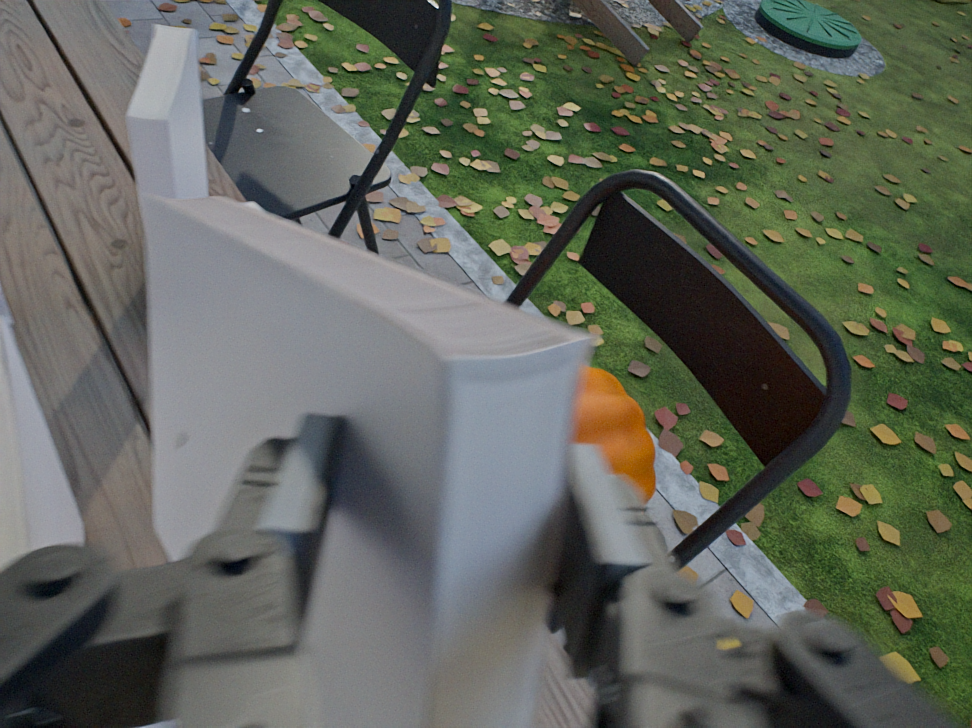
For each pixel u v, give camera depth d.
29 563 0.081
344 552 0.135
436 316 0.121
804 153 2.759
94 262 0.606
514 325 0.117
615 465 0.681
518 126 2.426
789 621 0.092
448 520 0.105
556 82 2.714
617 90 2.761
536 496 0.115
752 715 0.070
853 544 1.525
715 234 0.753
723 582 1.391
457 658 0.115
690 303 0.820
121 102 0.769
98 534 0.453
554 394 0.110
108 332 0.561
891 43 3.922
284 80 2.299
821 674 0.084
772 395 0.743
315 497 0.103
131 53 0.838
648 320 0.882
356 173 1.256
